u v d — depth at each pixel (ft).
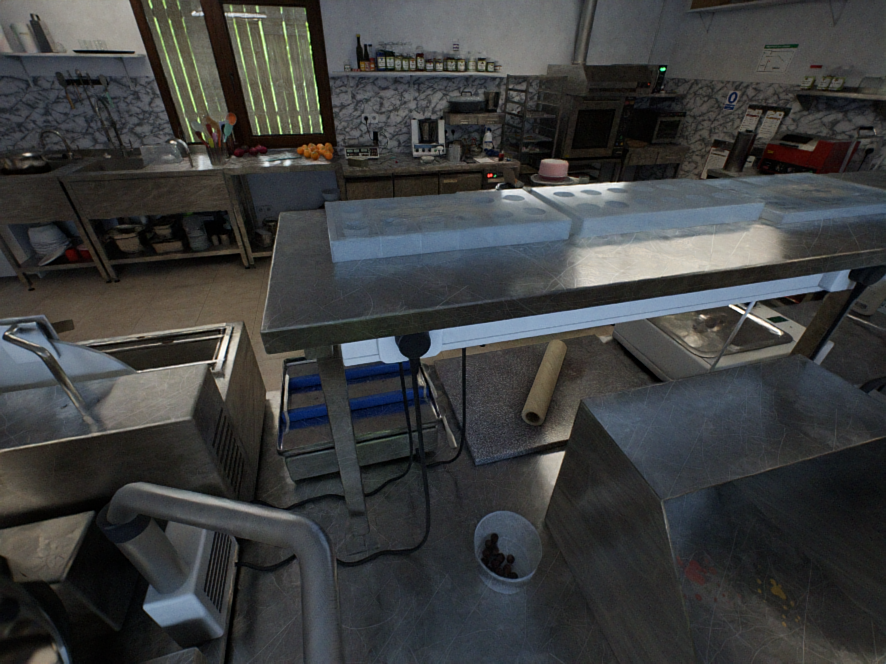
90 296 10.656
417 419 1.716
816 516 2.272
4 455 1.651
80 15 9.901
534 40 12.884
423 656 1.950
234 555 2.225
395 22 11.659
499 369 3.658
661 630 1.592
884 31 8.962
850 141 9.268
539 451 2.982
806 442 1.716
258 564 2.296
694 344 3.394
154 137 11.643
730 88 12.418
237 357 2.681
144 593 2.084
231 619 2.070
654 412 1.854
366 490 2.697
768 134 11.456
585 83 11.525
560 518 2.312
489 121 13.052
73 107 10.705
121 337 2.800
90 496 1.892
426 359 8.575
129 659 1.855
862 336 4.296
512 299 1.160
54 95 10.576
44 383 2.032
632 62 14.090
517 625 2.062
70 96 10.671
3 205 9.677
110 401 1.874
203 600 1.765
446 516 2.550
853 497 2.085
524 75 13.113
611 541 1.843
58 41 10.048
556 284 1.226
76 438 1.701
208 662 1.726
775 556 2.351
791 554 2.361
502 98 13.595
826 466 2.187
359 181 11.641
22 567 1.410
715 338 3.471
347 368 3.232
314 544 1.026
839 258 1.463
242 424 2.571
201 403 1.941
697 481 1.550
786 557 2.347
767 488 2.528
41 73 10.285
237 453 2.376
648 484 1.545
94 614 1.808
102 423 1.761
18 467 1.701
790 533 2.428
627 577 1.762
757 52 11.539
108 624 1.880
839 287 2.121
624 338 4.023
